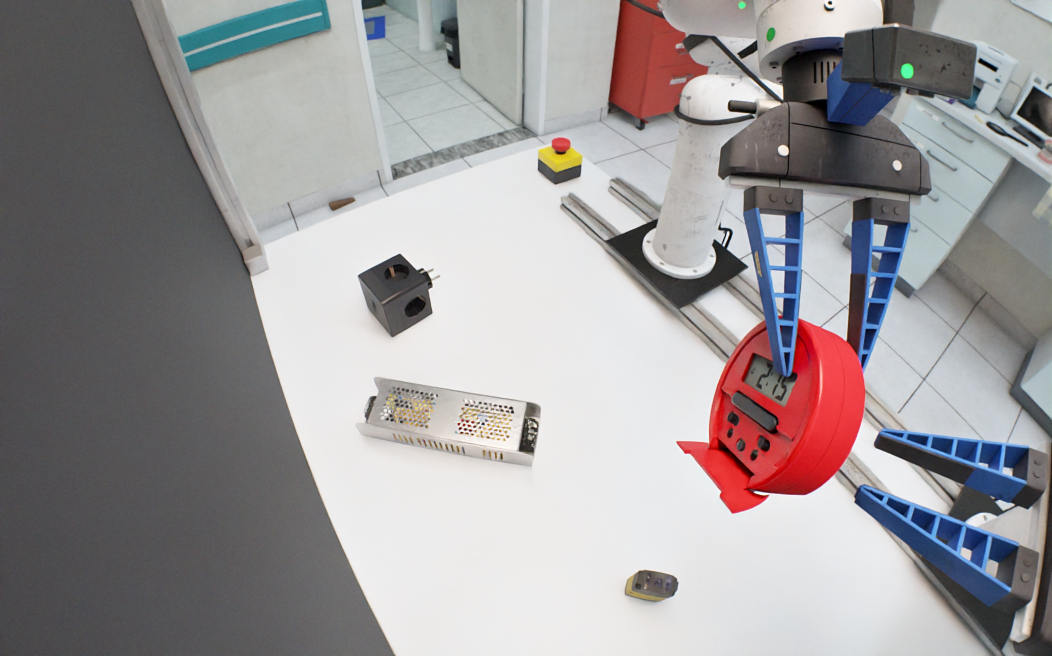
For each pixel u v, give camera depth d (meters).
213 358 0.364
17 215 0.133
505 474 0.558
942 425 1.387
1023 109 1.201
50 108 0.178
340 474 0.546
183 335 0.310
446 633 0.433
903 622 0.417
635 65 2.348
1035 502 0.161
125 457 0.163
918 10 2.666
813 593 0.455
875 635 0.412
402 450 0.572
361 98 1.833
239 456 0.318
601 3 2.102
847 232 1.910
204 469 0.243
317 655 0.245
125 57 0.349
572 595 0.465
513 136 2.518
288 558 0.304
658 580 0.432
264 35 1.401
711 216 0.655
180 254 0.379
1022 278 1.555
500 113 2.707
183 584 0.157
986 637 0.375
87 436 0.140
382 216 0.874
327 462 0.555
